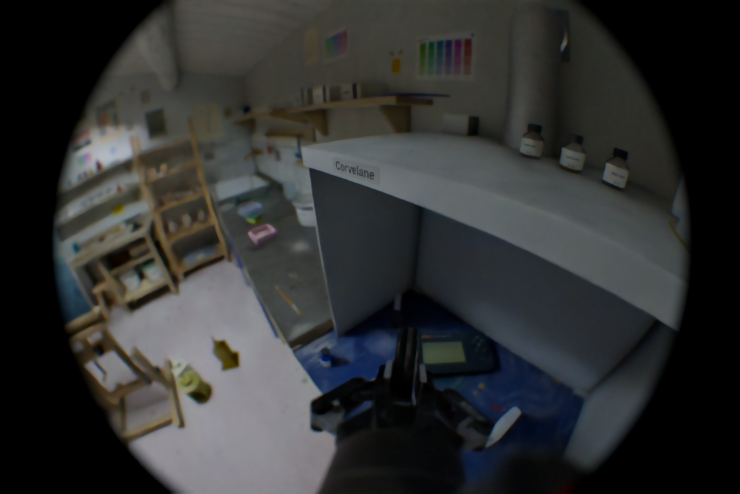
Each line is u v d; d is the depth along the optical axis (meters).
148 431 0.777
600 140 0.336
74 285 0.555
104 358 1.122
